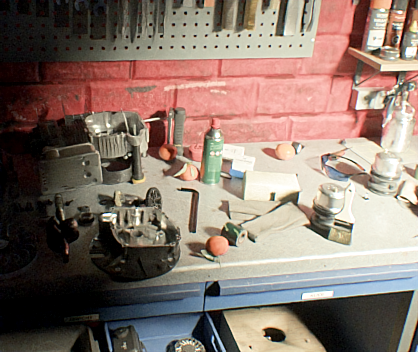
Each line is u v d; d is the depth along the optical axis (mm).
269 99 2017
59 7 1728
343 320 2035
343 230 1459
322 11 1919
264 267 1404
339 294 1508
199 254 1385
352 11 1937
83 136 1650
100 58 1815
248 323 2075
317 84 2026
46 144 1642
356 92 2033
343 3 1924
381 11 1843
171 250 1365
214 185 1742
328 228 1508
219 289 1426
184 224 1534
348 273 1449
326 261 1433
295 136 2095
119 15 1772
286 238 1491
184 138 2016
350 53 1965
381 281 1517
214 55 1882
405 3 1860
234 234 1432
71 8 1736
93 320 1391
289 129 2084
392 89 1909
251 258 1405
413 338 1659
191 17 1817
